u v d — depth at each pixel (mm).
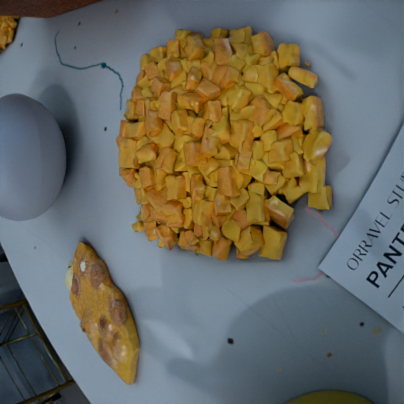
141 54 167
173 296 165
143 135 153
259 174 126
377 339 113
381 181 109
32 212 174
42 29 222
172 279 165
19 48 243
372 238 113
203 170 136
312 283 128
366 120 112
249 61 127
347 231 118
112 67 179
